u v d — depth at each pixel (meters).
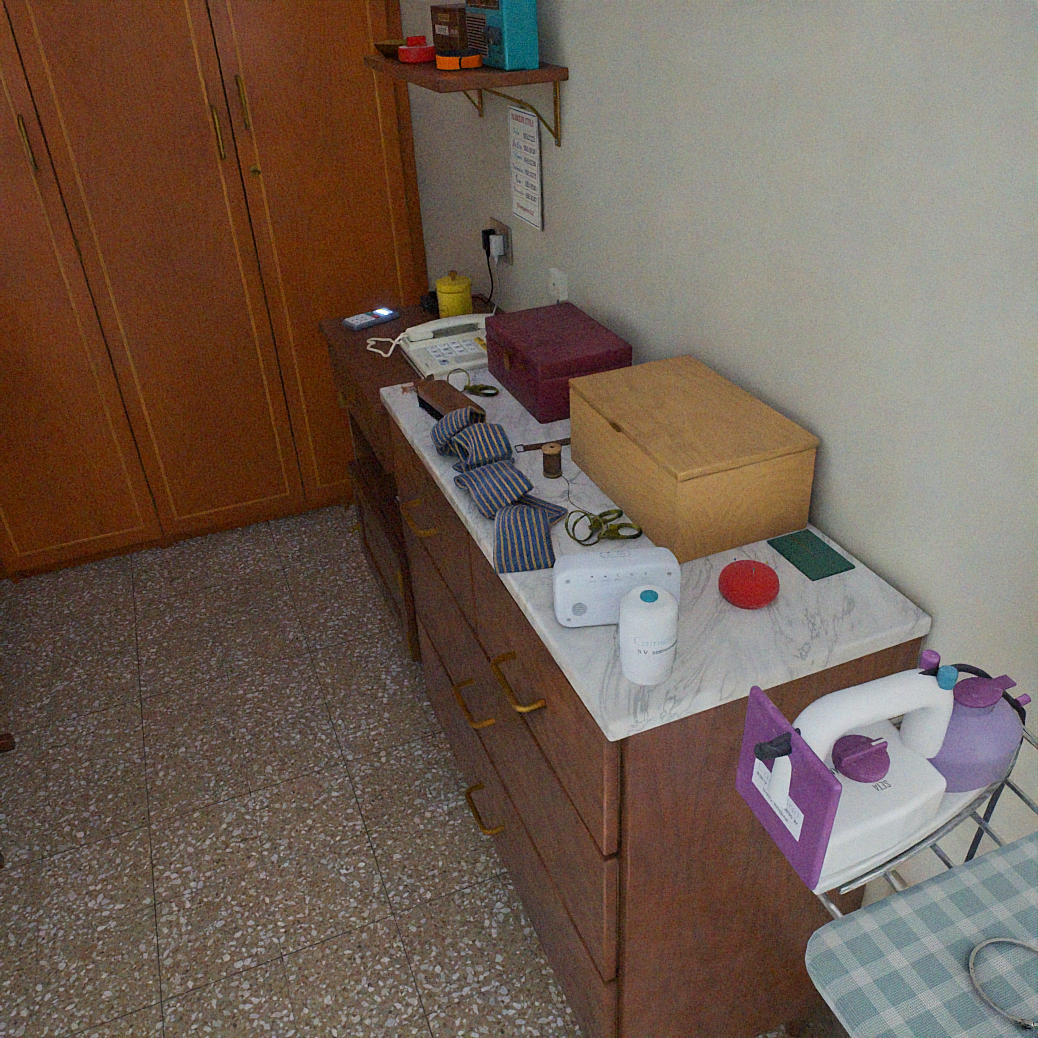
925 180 0.882
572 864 1.150
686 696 0.908
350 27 2.259
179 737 2.072
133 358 2.434
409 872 1.741
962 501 0.934
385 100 2.368
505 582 1.109
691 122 1.226
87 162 2.185
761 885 1.138
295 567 2.627
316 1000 1.536
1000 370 0.852
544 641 1.015
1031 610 0.884
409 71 1.583
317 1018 1.510
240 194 2.344
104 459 2.528
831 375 1.079
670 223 1.336
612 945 1.107
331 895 1.706
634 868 1.018
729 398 1.192
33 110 2.094
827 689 0.996
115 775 1.983
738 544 1.119
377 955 1.600
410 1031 1.485
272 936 1.640
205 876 1.754
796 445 1.078
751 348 1.219
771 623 0.998
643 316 1.481
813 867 0.660
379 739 2.038
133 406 2.493
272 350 2.563
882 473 1.036
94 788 1.954
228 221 2.363
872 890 1.253
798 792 0.655
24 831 1.865
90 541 2.622
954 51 0.817
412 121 2.433
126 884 1.747
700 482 1.049
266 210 2.383
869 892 1.261
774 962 1.245
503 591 1.151
